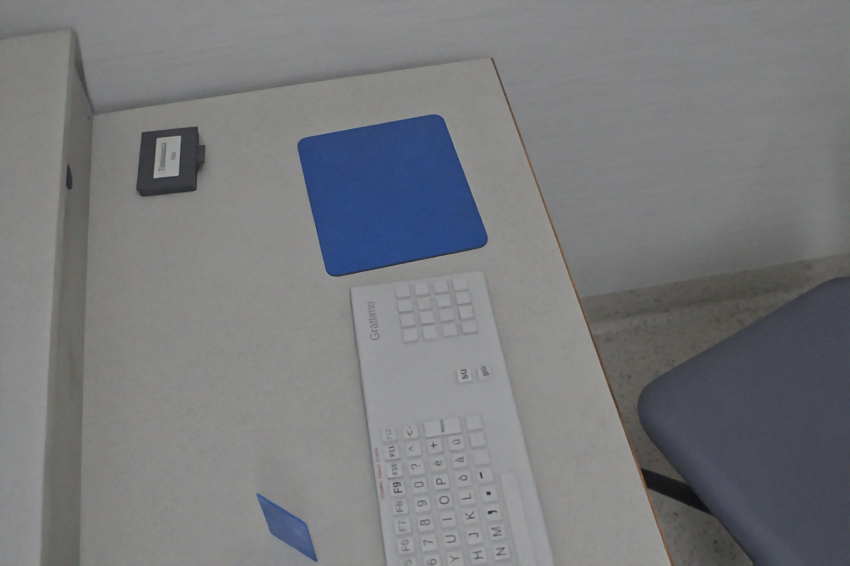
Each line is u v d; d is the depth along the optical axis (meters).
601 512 0.920
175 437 0.977
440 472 0.932
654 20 1.387
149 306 1.079
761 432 1.292
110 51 1.253
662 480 1.636
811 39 1.473
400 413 0.972
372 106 1.274
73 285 1.042
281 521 0.861
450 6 1.302
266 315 1.069
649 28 1.397
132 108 1.332
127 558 0.898
